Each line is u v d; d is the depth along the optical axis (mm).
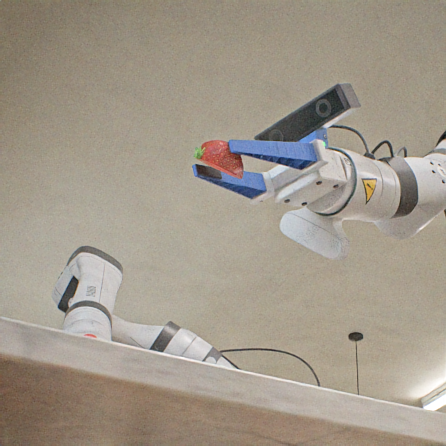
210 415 424
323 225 864
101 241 3903
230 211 3705
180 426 437
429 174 943
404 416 460
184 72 2952
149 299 4383
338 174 816
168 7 2682
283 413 425
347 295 4354
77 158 3366
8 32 2747
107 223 3775
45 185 3519
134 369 395
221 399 411
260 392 423
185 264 4086
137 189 3557
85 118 3155
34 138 3248
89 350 388
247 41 2824
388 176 887
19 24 2718
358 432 445
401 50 2860
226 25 2758
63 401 409
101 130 3219
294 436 450
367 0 2662
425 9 2692
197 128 3220
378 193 870
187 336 1296
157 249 3968
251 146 721
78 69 2922
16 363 371
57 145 3291
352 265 4099
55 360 377
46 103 3073
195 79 2984
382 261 4068
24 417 428
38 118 3145
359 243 3930
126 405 413
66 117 3146
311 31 2785
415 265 4099
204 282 4236
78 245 3930
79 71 2931
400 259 4052
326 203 842
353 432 445
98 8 2674
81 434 449
